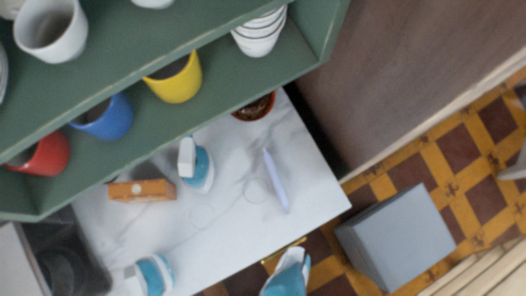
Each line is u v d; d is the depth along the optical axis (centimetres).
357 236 134.4
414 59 50.8
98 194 101.6
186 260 98.4
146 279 77.2
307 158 103.8
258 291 183.8
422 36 46.3
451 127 200.3
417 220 133.8
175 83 51.1
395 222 133.7
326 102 97.5
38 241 91.6
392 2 48.5
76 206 100.8
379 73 62.9
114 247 98.8
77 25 32.4
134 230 99.8
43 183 56.4
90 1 38.2
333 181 102.6
